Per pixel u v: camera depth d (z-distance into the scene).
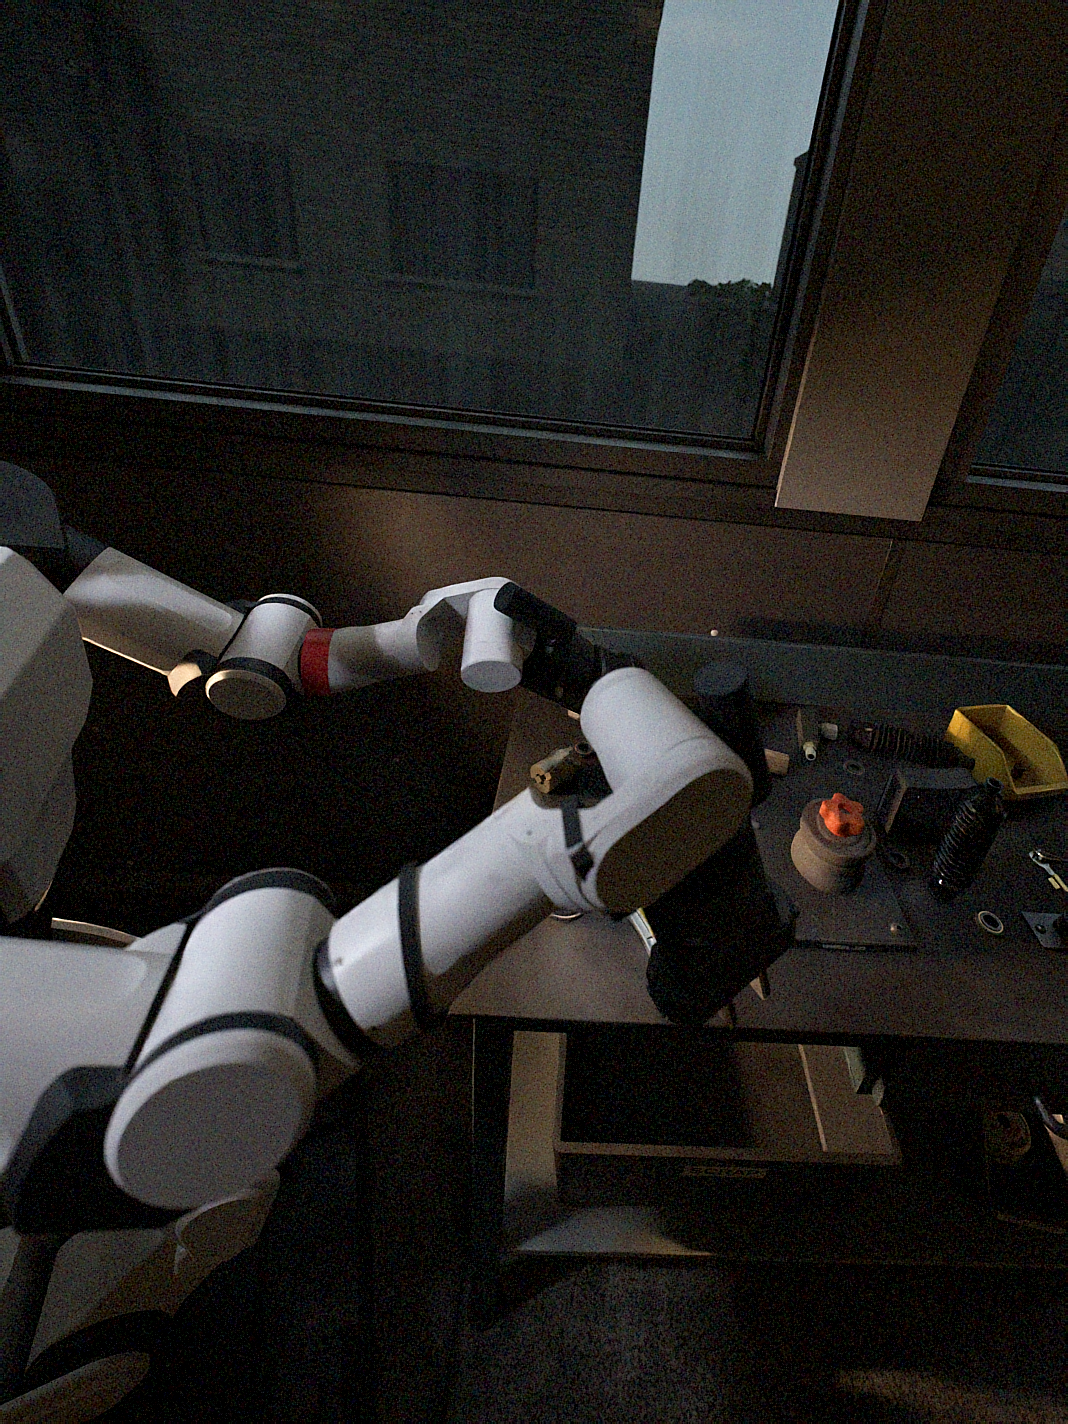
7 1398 0.747
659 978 0.435
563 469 1.046
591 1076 1.085
